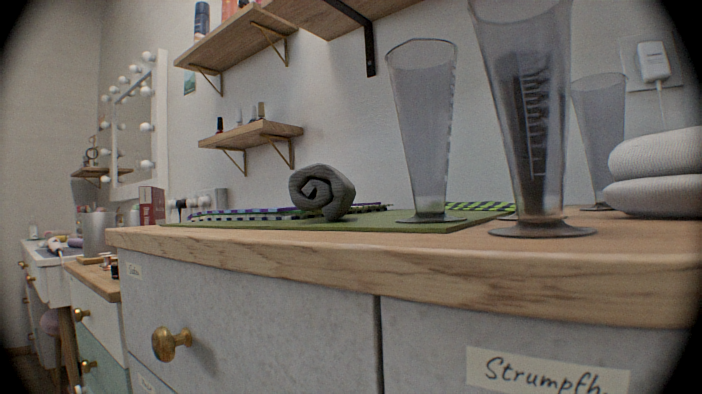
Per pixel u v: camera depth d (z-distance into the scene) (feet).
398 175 2.163
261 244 0.667
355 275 0.516
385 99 2.214
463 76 1.876
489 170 1.800
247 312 0.777
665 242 0.337
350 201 1.086
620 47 1.352
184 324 1.002
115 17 6.328
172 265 1.041
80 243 3.416
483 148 1.818
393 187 2.189
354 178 2.393
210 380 0.913
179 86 4.179
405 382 0.510
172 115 4.314
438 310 0.474
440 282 0.428
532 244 0.415
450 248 0.428
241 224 1.096
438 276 0.429
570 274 0.332
